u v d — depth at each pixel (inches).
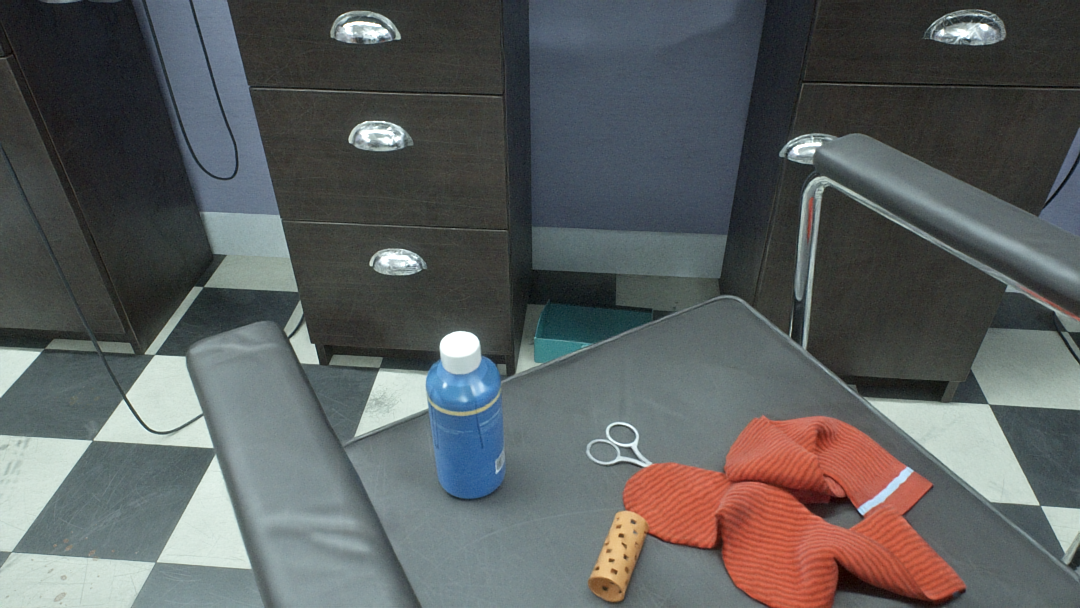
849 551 23.41
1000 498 52.39
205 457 55.67
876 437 28.93
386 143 48.43
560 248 71.67
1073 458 55.06
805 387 30.93
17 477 54.46
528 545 25.30
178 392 60.86
